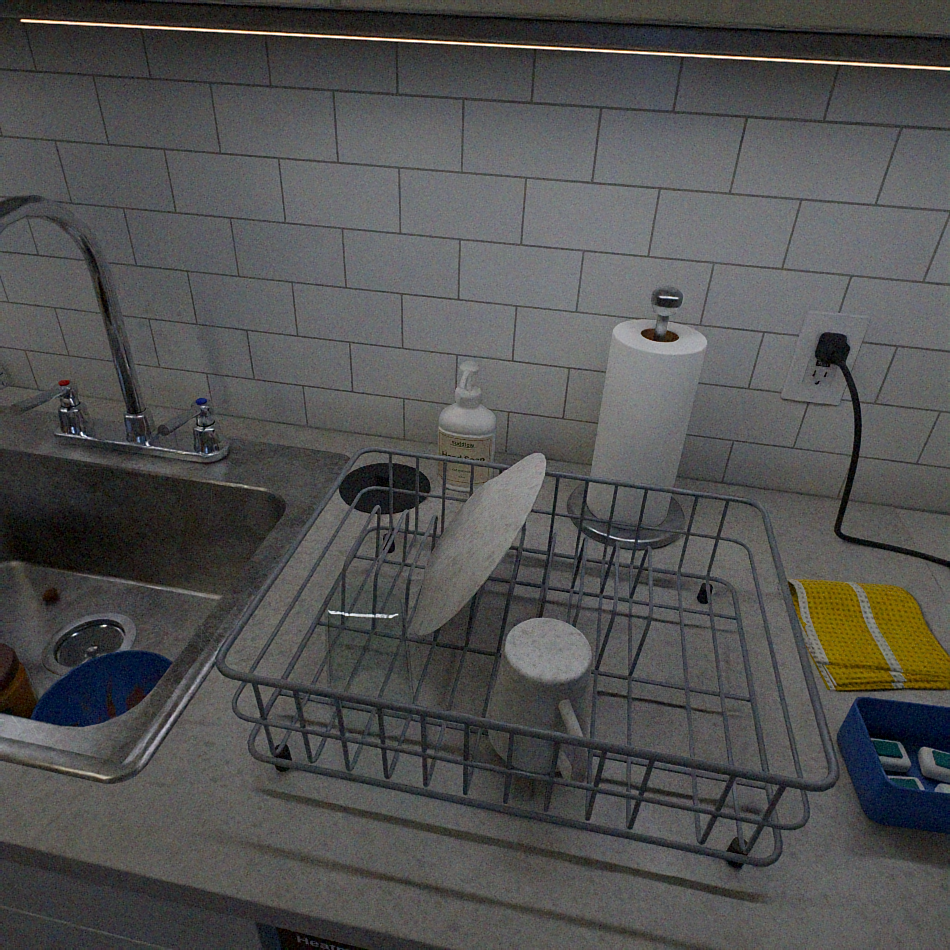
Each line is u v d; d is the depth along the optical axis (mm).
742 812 530
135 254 922
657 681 609
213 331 961
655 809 529
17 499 959
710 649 672
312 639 661
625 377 721
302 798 524
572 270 821
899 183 710
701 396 874
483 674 634
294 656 611
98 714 785
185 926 555
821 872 494
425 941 445
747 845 468
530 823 515
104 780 528
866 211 729
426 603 598
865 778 531
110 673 796
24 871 559
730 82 692
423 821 513
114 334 849
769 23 399
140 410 911
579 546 800
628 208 773
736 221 758
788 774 559
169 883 471
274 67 766
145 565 973
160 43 776
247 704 595
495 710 530
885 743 566
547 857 494
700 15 403
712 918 465
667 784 547
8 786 523
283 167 823
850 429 859
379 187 813
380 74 749
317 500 849
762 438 888
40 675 844
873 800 518
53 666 855
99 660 789
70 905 578
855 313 785
